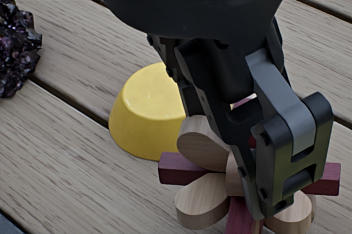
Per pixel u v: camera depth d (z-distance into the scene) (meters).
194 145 0.376
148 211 0.440
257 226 0.390
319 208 0.430
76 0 0.607
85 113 0.519
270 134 0.257
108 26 0.577
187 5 0.246
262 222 0.417
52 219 0.442
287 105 0.263
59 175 0.467
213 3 0.246
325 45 0.537
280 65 0.273
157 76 0.491
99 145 0.483
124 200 0.448
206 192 0.377
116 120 0.482
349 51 0.530
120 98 0.482
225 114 0.299
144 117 0.464
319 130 0.265
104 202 0.448
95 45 0.561
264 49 0.272
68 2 0.606
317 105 0.260
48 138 0.492
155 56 0.544
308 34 0.548
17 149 0.487
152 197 0.447
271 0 0.257
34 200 0.454
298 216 0.360
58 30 0.579
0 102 0.523
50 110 0.512
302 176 0.301
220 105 0.297
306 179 0.302
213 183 0.381
